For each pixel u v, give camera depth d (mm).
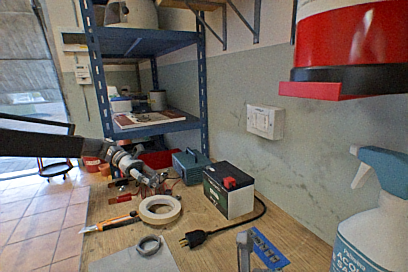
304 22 263
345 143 406
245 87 671
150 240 498
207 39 855
